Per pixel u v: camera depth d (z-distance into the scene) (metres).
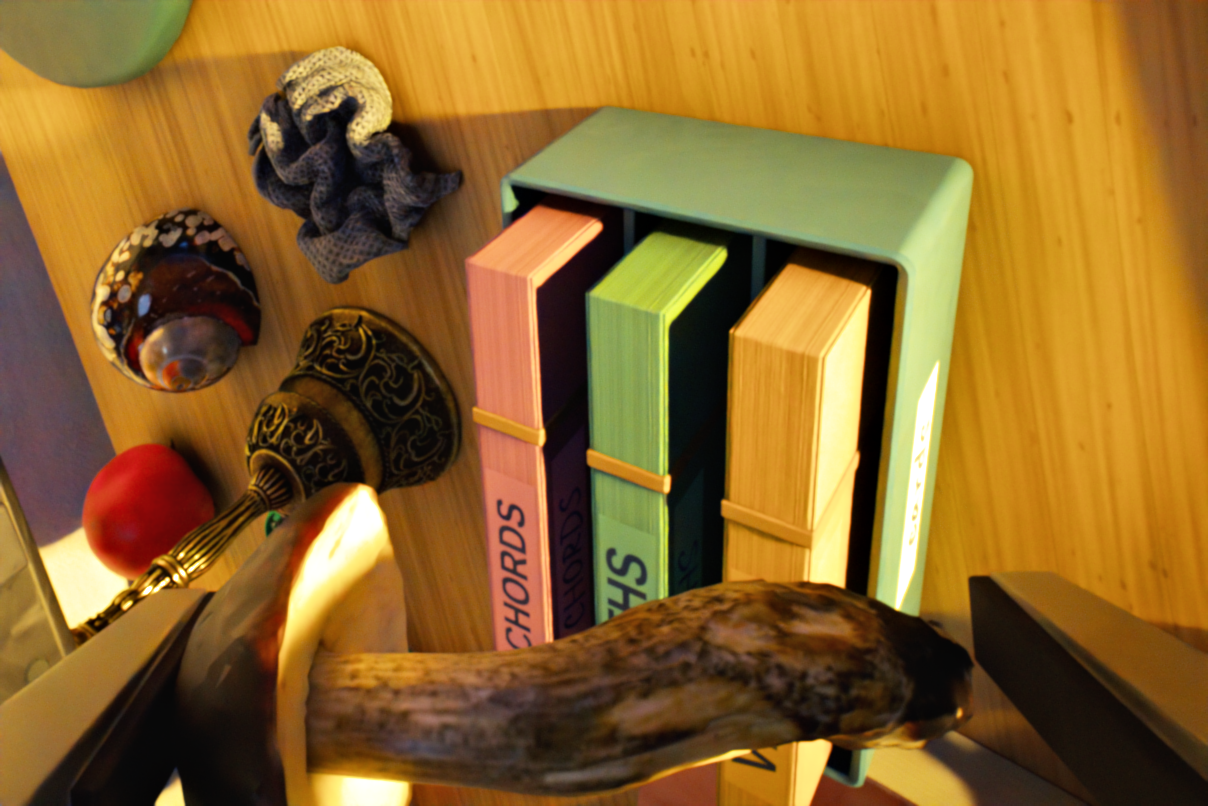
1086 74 0.219
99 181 0.452
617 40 0.279
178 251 0.402
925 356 0.226
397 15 0.321
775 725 0.088
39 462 0.552
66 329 0.567
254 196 0.394
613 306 0.212
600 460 0.228
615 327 0.213
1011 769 0.285
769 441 0.201
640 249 0.229
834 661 0.089
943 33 0.232
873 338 0.219
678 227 0.237
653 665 0.088
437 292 0.354
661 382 0.212
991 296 0.246
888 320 0.228
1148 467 0.239
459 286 0.347
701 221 0.224
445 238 0.343
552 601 0.258
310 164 0.340
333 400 0.354
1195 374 0.227
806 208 0.222
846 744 0.093
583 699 0.086
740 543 0.214
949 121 0.238
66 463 0.564
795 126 0.259
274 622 0.080
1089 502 0.250
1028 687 0.087
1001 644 0.091
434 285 0.353
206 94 0.389
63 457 0.563
